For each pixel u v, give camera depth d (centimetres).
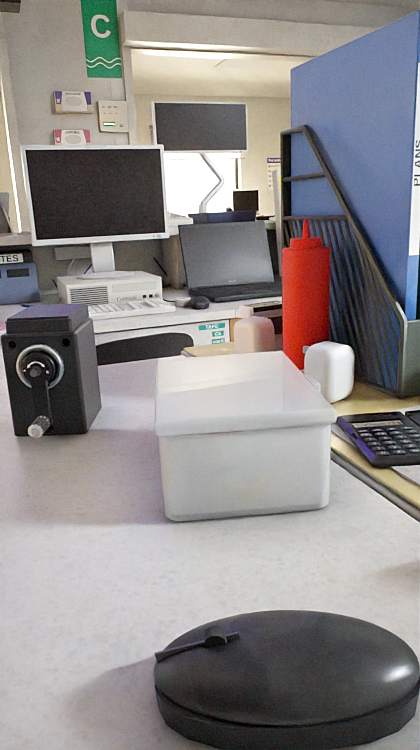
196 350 88.1
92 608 32.0
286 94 797.0
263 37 414.5
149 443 54.6
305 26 423.0
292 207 77.8
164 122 272.5
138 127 760.5
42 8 376.0
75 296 193.5
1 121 704.2
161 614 31.3
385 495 43.5
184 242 220.7
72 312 56.8
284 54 437.6
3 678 27.4
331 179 67.4
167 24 390.4
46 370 54.1
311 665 23.3
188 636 25.7
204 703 22.9
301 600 31.9
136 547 37.7
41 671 27.7
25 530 40.3
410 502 41.3
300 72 71.5
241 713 22.5
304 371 61.8
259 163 829.2
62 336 54.8
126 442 55.1
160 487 45.7
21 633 30.3
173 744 23.6
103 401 67.5
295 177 74.4
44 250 237.7
